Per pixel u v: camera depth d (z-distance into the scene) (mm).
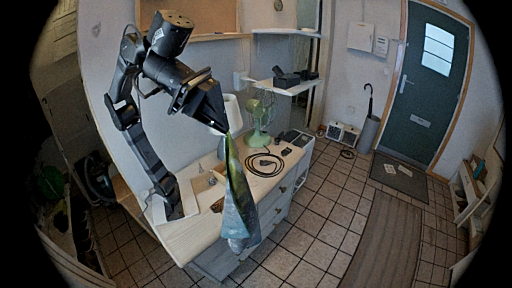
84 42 244
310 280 795
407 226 986
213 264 587
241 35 622
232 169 361
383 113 1719
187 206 567
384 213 1162
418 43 1072
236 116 688
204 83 263
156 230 468
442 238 723
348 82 1881
